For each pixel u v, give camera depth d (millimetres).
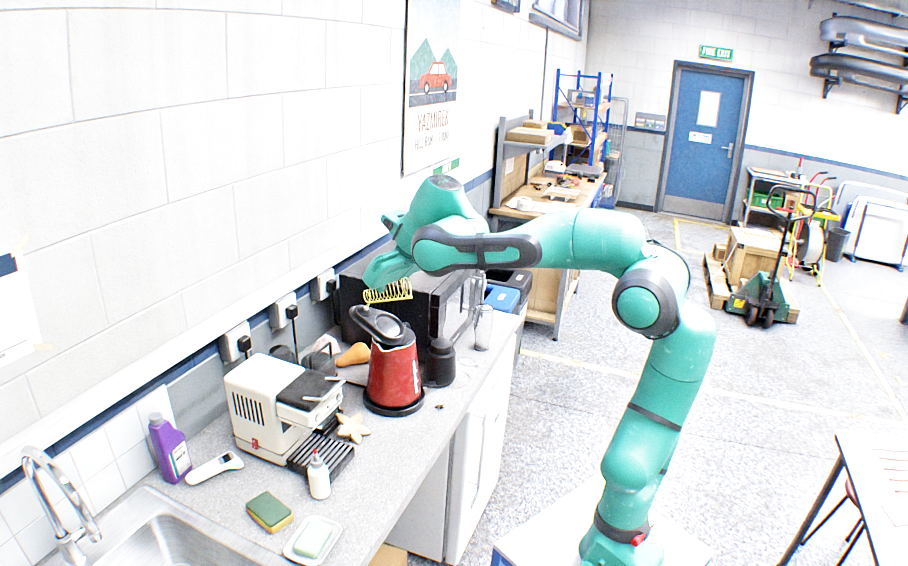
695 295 4554
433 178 1044
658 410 867
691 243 5972
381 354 1411
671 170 7008
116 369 1047
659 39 6386
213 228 1280
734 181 6614
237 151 1308
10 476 797
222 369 1394
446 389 1597
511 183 3870
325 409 1172
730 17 5923
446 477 1746
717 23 6017
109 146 942
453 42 2460
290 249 1609
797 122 6023
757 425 2791
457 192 1037
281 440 1198
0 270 757
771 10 5676
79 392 955
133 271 1060
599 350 3617
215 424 1365
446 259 966
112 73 906
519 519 2199
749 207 6218
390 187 2172
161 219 1113
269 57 1339
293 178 1556
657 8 6253
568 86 5849
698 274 5043
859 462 1443
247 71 1274
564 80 5546
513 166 3841
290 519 1070
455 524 1814
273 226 1509
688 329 813
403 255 1167
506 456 2596
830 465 2409
